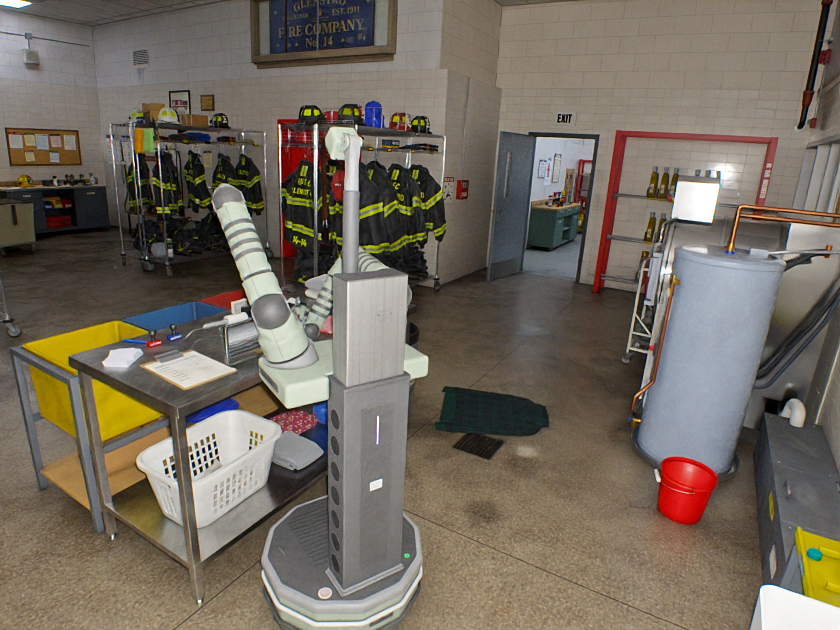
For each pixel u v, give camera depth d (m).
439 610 2.013
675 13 6.308
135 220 10.245
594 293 7.148
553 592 2.124
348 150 1.525
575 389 4.082
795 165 6.039
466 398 3.810
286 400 1.532
